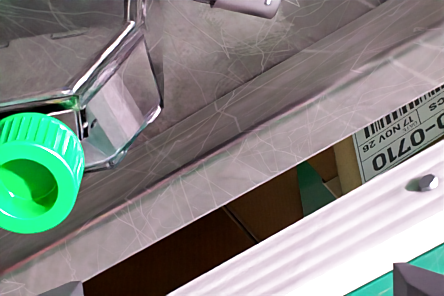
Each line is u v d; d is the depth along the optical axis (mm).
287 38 340
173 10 334
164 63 344
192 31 338
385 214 396
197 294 429
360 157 795
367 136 804
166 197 339
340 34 334
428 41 313
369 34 326
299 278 401
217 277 429
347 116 325
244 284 417
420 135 767
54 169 249
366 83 319
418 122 777
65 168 249
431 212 384
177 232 1340
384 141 788
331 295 399
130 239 347
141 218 343
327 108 323
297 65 337
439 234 385
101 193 352
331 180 959
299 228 419
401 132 782
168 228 346
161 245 1341
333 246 402
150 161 348
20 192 259
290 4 334
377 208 401
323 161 949
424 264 393
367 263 391
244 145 330
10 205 256
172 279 1278
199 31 338
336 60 327
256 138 329
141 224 344
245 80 348
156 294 1276
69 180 250
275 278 409
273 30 339
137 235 347
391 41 318
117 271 1356
